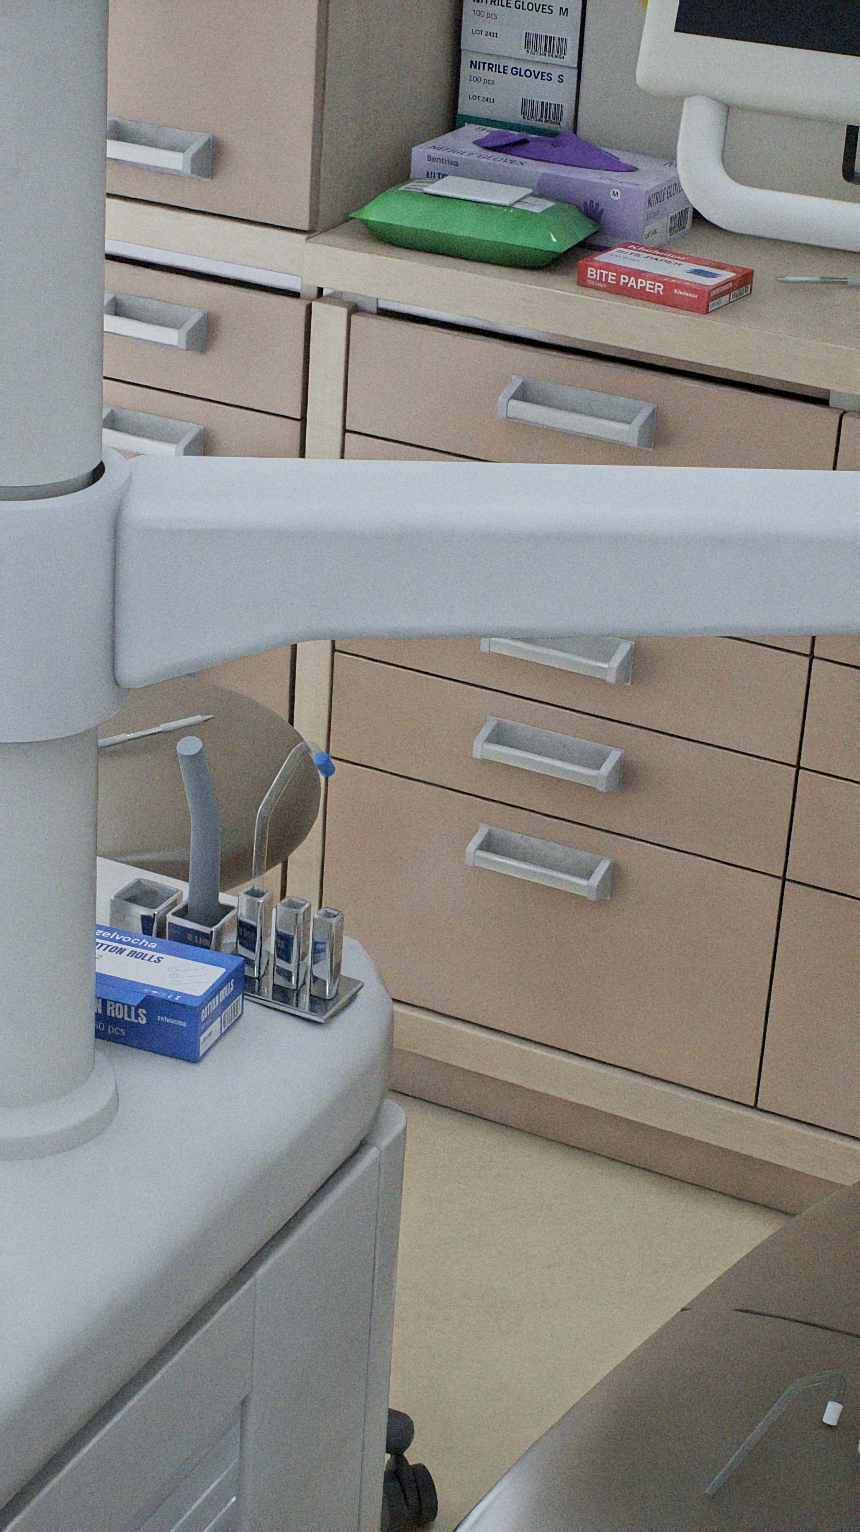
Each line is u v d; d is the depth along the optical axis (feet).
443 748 9.419
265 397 9.239
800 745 8.867
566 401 8.770
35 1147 4.463
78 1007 4.463
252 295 9.126
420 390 8.983
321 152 8.911
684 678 8.938
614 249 8.756
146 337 9.221
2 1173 4.428
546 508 4.174
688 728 8.995
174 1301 4.445
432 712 9.388
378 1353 5.322
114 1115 4.587
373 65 9.069
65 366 4.002
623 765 9.145
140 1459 4.497
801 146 9.059
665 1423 5.562
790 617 4.255
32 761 4.226
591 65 9.269
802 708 8.798
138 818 7.128
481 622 4.210
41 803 4.261
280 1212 4.731
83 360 4.026
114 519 4.120
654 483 4.278
